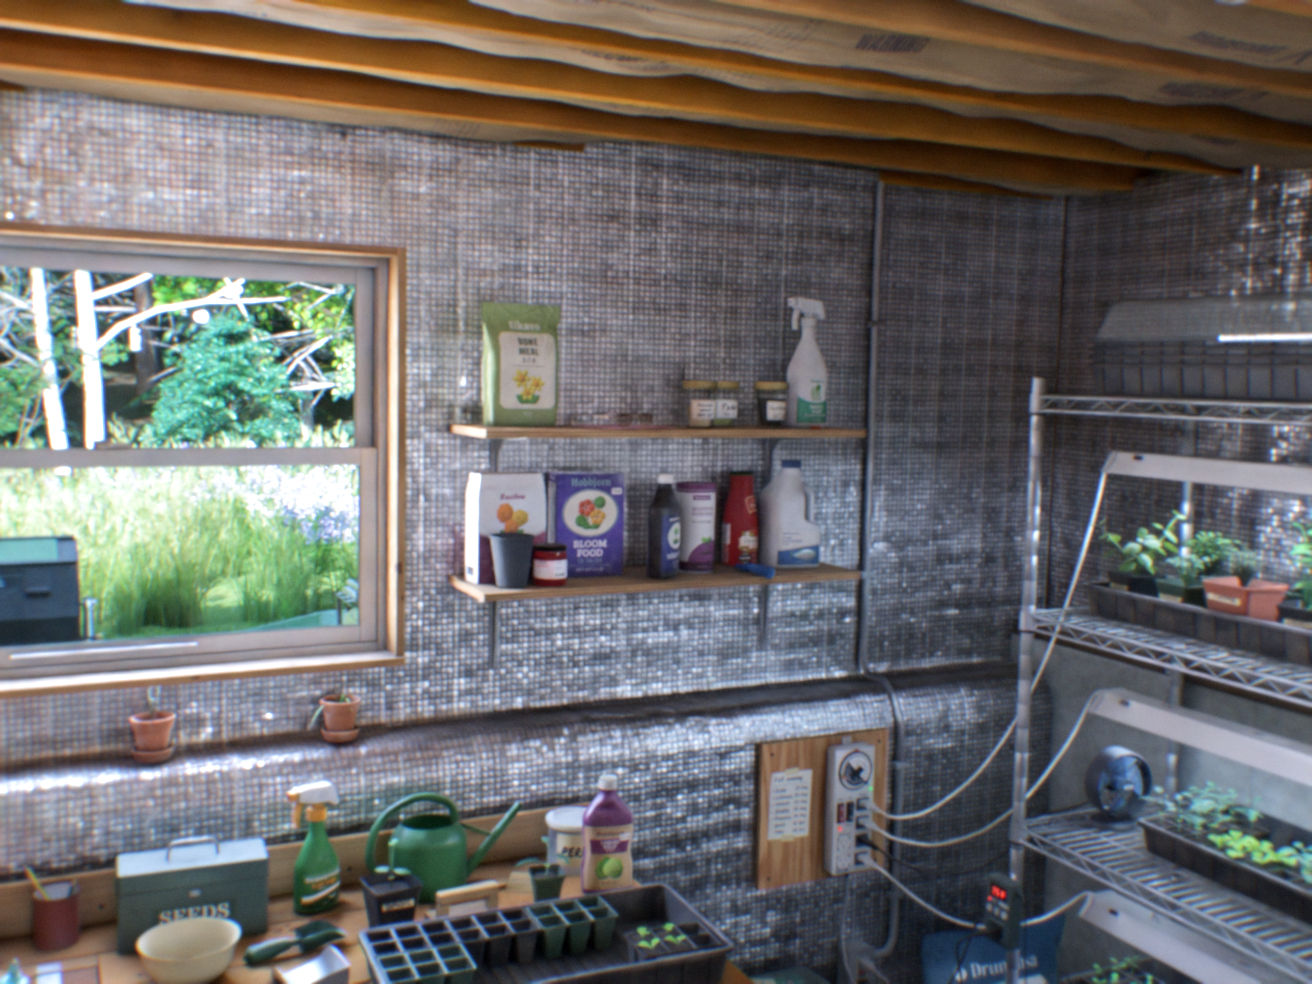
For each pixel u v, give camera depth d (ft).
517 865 7.572
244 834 7.717
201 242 7.779
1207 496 9.529
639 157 9.015
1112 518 10.370
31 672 7.816
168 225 7.707
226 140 7.813
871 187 9.884
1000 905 8.642
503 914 7.057
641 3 5.288
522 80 6.821
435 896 7.614
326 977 6.307
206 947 6.811
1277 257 8.963
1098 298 10.463
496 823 8.267
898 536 10.296
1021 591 10.920
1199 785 9.191
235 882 7.089
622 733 8.821
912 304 10.161
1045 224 10.678
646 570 9.045
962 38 5.678
